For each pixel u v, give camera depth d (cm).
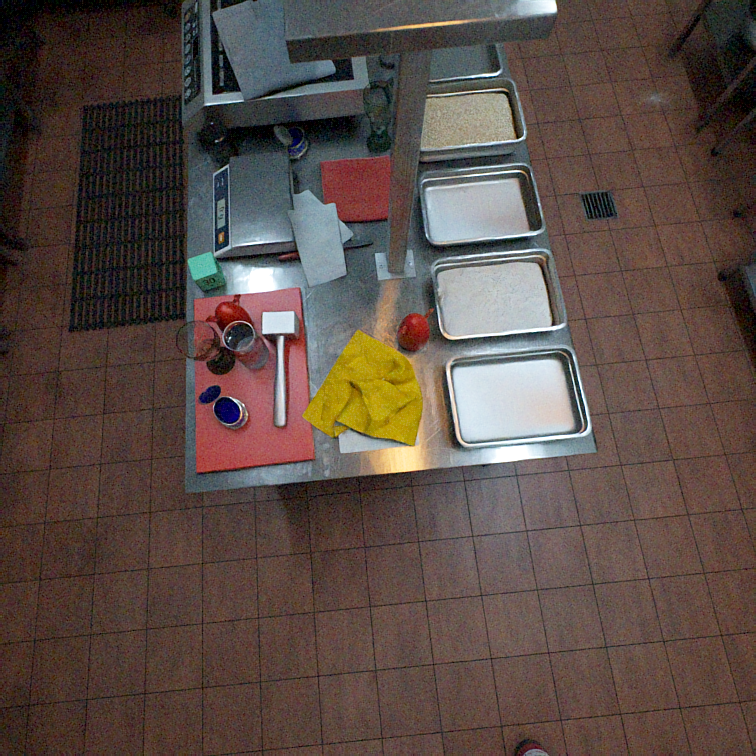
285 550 166.9
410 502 170.4
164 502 172.5
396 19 49.5
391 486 172.1
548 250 108.2
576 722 150.5
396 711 152.6
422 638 158.2
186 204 207.4
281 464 96.3
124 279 197.0
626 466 172.0
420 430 97.5
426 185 112.7
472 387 99.6
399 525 168.3
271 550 167.0
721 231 197.3
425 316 95.9
